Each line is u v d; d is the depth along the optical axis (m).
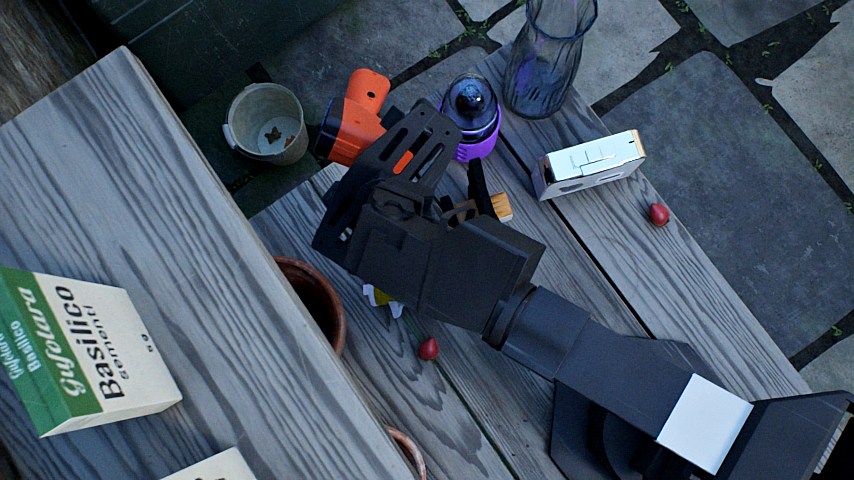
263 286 0.394
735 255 1.623
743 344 0.774
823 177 1.638
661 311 0.784
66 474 0.386
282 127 1.719
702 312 0.781
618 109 1.687
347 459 0.379
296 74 1.745
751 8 1.703
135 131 0.411
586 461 0.757
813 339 1.589
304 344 0.388
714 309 0.781
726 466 0.348
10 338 0.280
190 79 1.653
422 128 0.513
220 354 0.390
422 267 0.407
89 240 0.403
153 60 1.517
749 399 0.766
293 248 0.817
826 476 0.350
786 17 1.695
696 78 1.686
